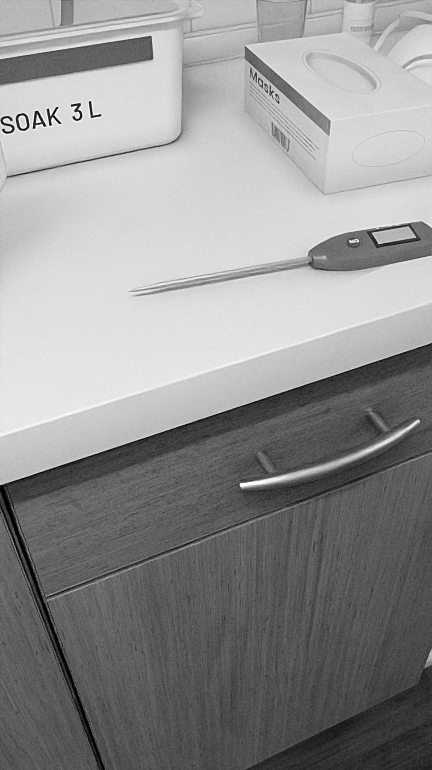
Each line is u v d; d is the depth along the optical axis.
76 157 0.598
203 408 0.418
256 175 0.581
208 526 0.536
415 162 0.560
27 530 0.453
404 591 0.775
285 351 0.417
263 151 0.615
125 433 0.404
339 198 0.548
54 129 0.574
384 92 0.551
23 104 0.550
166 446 0.458
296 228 0.516
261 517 0.561
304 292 0.455
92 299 0.455
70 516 0.462
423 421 0.570
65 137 0.582
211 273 0.458
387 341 0.451
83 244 0.506
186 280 0.453
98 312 0.444
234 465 0.502
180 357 0.410
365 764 1.026
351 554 0.665
